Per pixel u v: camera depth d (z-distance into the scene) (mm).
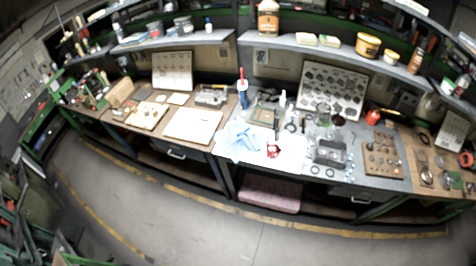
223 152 876
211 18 913
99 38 1155
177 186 1671
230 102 1129
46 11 953
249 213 1502
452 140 763
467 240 750
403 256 1027
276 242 1324
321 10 3763
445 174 666
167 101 1144
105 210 1418
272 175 1508
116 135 1297
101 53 1024
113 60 1342
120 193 1575
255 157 853
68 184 1553
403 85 836
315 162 818
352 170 789
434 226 1112
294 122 1004
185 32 840
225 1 4687
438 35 2142
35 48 1113
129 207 1481
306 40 697
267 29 747
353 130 957
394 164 759
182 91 1239
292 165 823
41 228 606
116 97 1107
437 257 852
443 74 612
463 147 795
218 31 884
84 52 1304
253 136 911
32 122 1342
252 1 770
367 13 5146
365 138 916
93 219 1318
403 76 604
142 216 1435
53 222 1041
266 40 751
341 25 737
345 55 672
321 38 734
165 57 1145
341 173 783
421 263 897
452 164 722
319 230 1363
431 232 1081
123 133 1844
